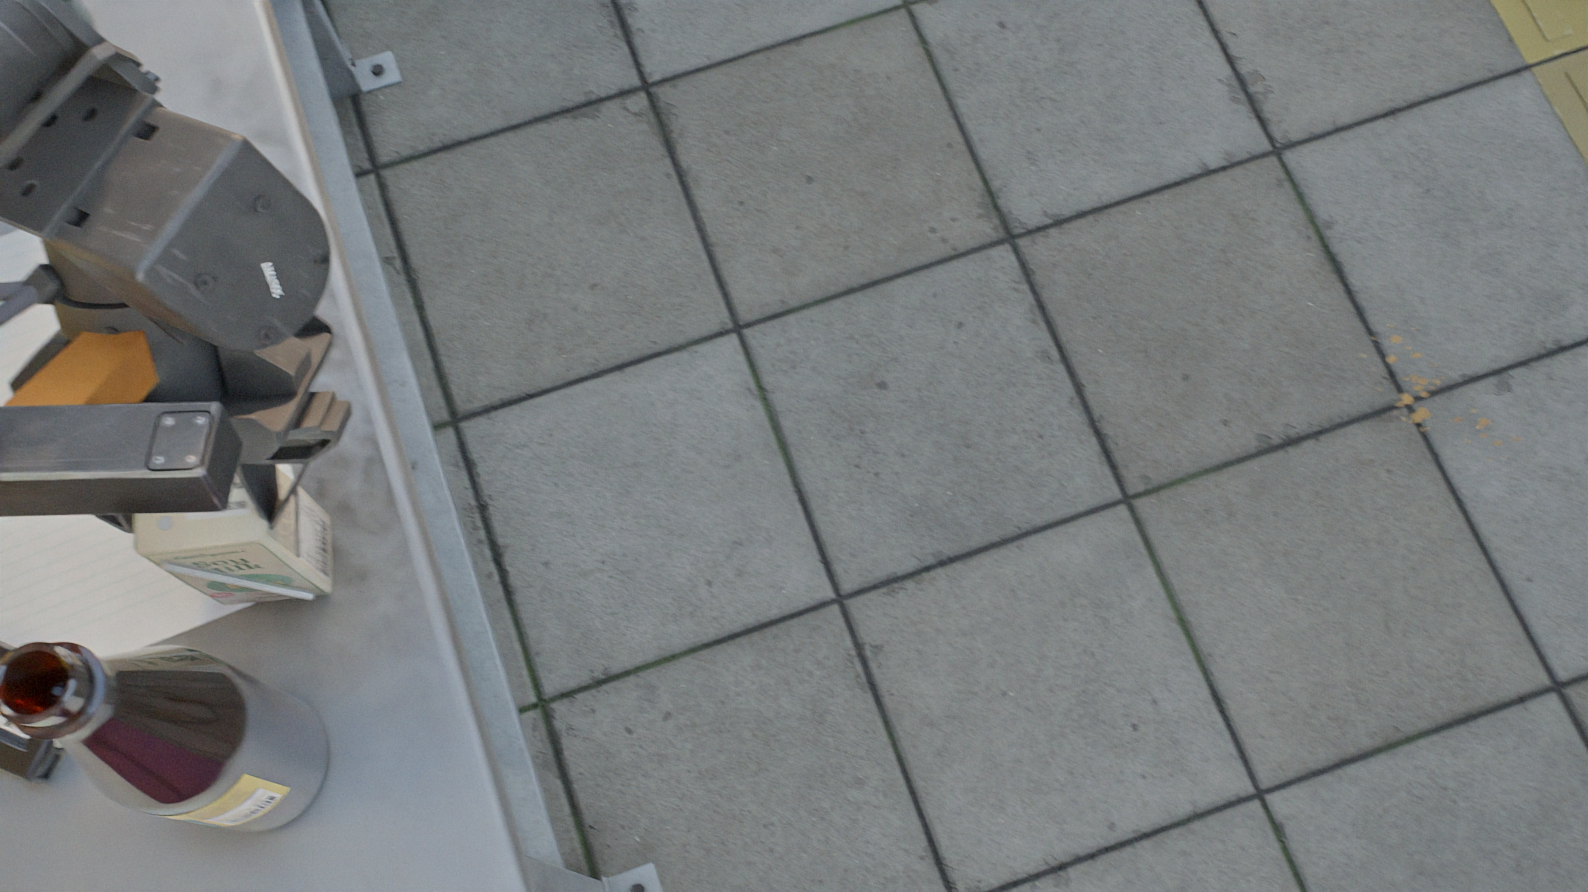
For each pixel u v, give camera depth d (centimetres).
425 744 73.3
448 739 73.3
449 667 74.4
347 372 79.2
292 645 74.8
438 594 75.7
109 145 54.1
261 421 59.3
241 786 63.1
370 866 71.6
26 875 71.7
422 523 77.5
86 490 51.9
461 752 73.1
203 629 75.1
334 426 63.3
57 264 58.0
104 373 55.4
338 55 161.1
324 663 74.5
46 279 58.1
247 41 85.2
